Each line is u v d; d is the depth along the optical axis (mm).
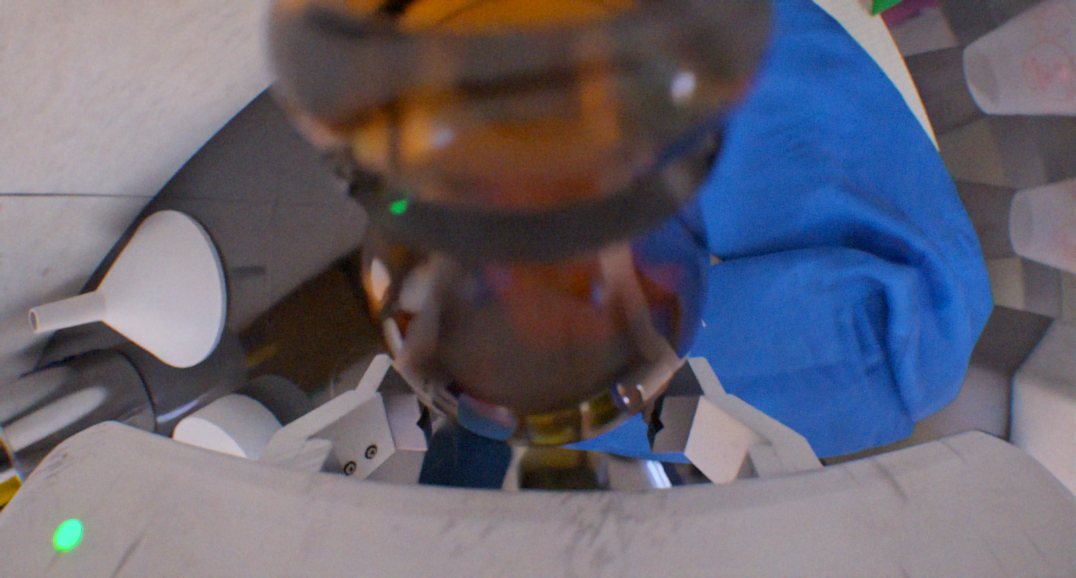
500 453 222
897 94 180
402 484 55
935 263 164
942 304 177
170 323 188
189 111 167
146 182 189
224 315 215
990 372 206
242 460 55
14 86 68
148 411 225
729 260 195
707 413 82
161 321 184
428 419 95
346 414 78
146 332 180
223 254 211
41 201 124
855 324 202
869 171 189
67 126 107
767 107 187
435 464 224
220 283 209
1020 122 175
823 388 208
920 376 190
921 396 194
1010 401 209
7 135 79
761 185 192
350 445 81
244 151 202
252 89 190
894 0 149
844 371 207
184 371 224
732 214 197
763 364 206
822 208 178
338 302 213
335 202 205
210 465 52
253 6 135
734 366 205
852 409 210
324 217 206
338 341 216
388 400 87
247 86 184
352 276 210
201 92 162
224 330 218
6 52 56
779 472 60
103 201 169
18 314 166
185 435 187
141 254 178
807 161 180
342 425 78
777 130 187
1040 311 196
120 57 104
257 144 201
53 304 122
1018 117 174
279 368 220
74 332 226
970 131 181
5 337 166
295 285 212
